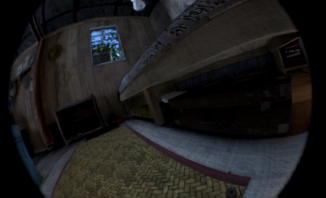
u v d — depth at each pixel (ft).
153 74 1.604
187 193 0.478
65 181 0.520
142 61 1.900
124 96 3.862
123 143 1.884
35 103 1.726
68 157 1.421
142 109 3.648
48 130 2.344
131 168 1.000
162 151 1.240
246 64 3.021
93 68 4.454
